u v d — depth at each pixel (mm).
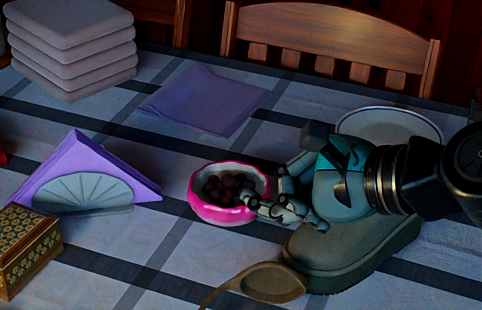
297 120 1426
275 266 988
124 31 1465
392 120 1419
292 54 1625
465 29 2233
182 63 1603
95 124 1398
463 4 2196
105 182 1160
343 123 1396
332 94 1510
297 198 681
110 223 1166
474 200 551
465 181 559
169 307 1024
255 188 1209
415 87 2391
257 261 1103
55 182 1143
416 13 2263
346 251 1034
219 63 1607
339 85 1540
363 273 1069
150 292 1047
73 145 1120
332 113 1450
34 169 1278
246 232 1156
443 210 617
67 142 1136
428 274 1089
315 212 663
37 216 1073
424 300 1046
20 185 1240
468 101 2349
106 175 1154
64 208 1173
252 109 1453
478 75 2293
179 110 1439
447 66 2315
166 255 1109
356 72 1586
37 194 1149
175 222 1171
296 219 675
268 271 1013
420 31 2287
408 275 1087
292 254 1050
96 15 1444
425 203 606
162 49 1654
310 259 1032
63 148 1133
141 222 1170
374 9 2268
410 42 1526
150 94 1493
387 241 1086
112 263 1093
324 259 1029
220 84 1526
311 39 1597
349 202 635
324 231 680
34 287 1049
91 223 1165
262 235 1151
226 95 1490
